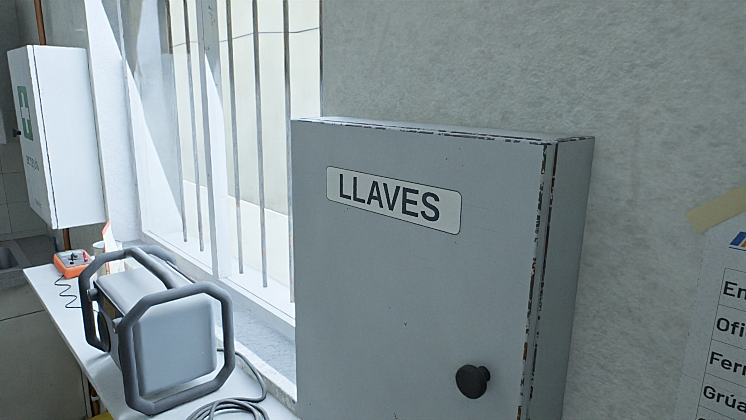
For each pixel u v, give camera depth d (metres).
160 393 0.927
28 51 1.480
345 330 0.620
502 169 0.418
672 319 0.416
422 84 0.579
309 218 0.642
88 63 1.589
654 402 0.437
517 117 0.495
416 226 0.502
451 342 0.490
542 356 0.450
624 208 0.432
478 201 0.441
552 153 0.395
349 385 0.631
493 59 0.505
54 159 1.575
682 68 0.384
